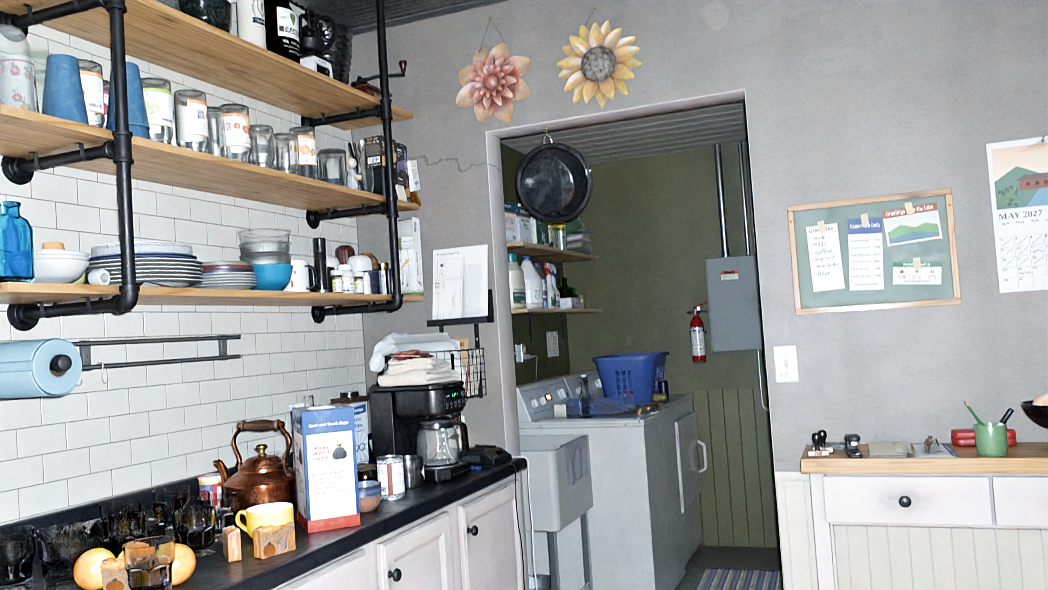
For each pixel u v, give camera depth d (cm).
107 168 208.0
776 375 263.4
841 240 256.4
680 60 276.8
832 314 258.1
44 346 161.9
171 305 232.2
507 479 285.5
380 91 302.3
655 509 393.1
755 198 267.2
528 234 445.3
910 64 251.0
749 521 498.6
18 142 178.4
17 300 177.8
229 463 248.3
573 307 497.0
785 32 264.6
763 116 266.6
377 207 284.7
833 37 259.2
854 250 254.8
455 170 307.0
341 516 201.7
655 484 396.8
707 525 507.7
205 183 234.3
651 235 523.4
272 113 279.8
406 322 313.5
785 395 262.8
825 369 258.5
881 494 227.3
